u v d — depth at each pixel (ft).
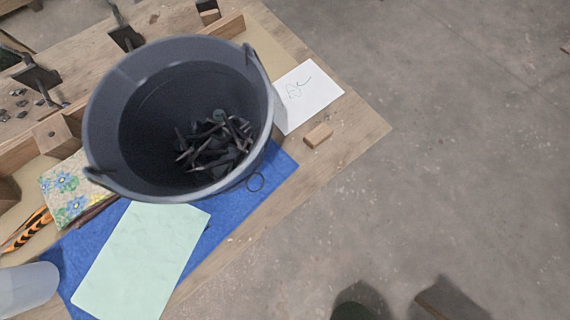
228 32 2.057
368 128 1.814
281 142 1.782
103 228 1.561
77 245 1.529
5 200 1.564
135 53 1.122
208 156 1.631
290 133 1.807
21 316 1.411
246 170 1.239
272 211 1.607
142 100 1.263
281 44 2.111
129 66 1.132
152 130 1.388
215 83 1.443
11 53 4.280
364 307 3.472
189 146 1.644
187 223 1.560
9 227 1.589
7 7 2.375
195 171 1.521
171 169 1.494
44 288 1.352
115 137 1.094
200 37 1.151
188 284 1.460
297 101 1.894
